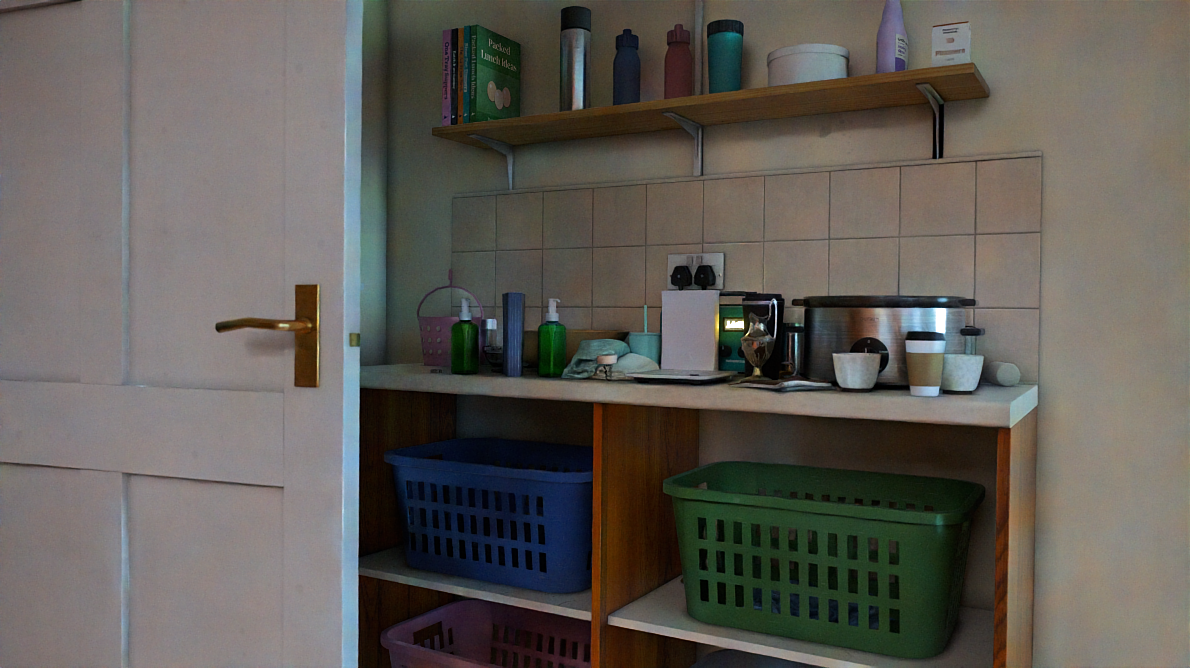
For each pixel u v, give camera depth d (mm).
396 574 2141
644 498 1996
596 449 1836
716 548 1786
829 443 2087
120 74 1477
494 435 2552
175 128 1457
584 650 2346
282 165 1387
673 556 2128
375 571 2173
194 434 1433
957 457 1950
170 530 1469
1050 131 1857
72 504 1541
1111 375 1807
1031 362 1871
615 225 2348
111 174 1486
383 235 2733
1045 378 1865
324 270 1347
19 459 1563
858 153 2049
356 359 1366
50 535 1559
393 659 2206
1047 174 1860
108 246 1489
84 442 1512
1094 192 1819
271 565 1402
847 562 1663
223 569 1434
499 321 2531
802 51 1927
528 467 2429
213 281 1434
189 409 1436
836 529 1666
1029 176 1870
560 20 2434
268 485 1387
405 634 2311
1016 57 1887
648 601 1956
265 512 1405
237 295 1418
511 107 2443
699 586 1815
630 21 2331
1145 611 1780
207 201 1436
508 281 2515
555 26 2442
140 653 1494
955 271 1942
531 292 2478
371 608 2331
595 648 1841
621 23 2343
